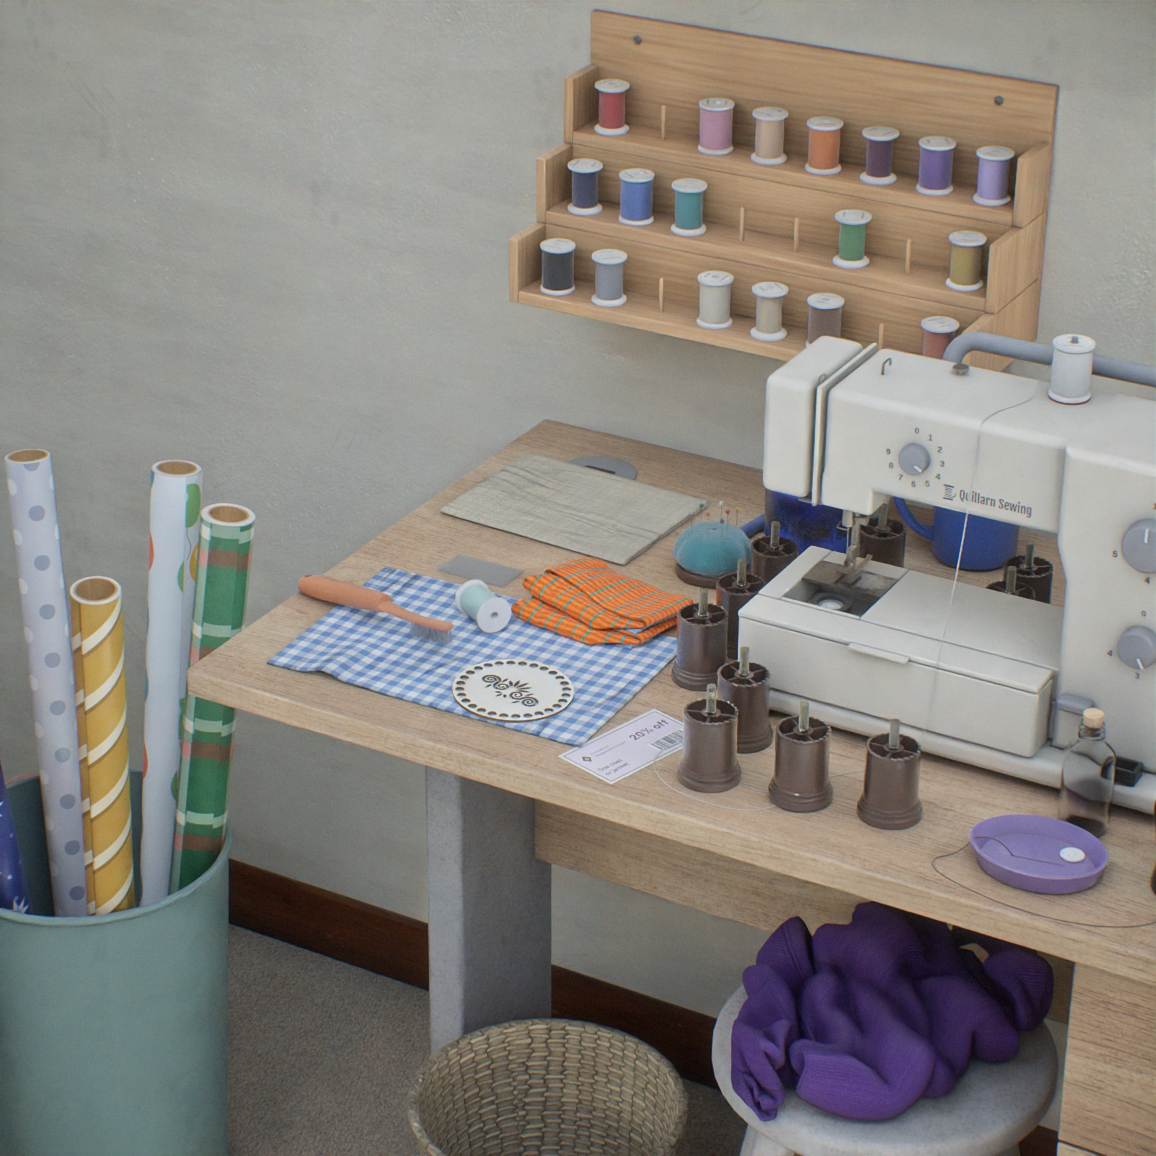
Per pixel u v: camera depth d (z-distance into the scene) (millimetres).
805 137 2675
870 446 2285
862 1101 2390
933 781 2312
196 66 3003
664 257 2681
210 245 3087
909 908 2190
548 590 2532
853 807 2277
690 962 3151
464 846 2817
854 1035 2431
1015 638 2324
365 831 3314
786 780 2265
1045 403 2261
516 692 2424
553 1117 2886
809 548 2464
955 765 2335
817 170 2635
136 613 3358
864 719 2348
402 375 3029
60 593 2833
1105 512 2192
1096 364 2290
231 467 3197
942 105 2595
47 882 2977
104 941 2724
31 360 3281
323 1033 3275
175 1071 2836
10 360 3297
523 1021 2850
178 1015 2809
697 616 2432
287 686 2442
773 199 2659
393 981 3365
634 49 2728
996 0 2542
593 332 2889
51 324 3245
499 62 2819
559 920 3221
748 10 2665
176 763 2862
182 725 2850
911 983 2477
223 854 2803
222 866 2811
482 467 2828
